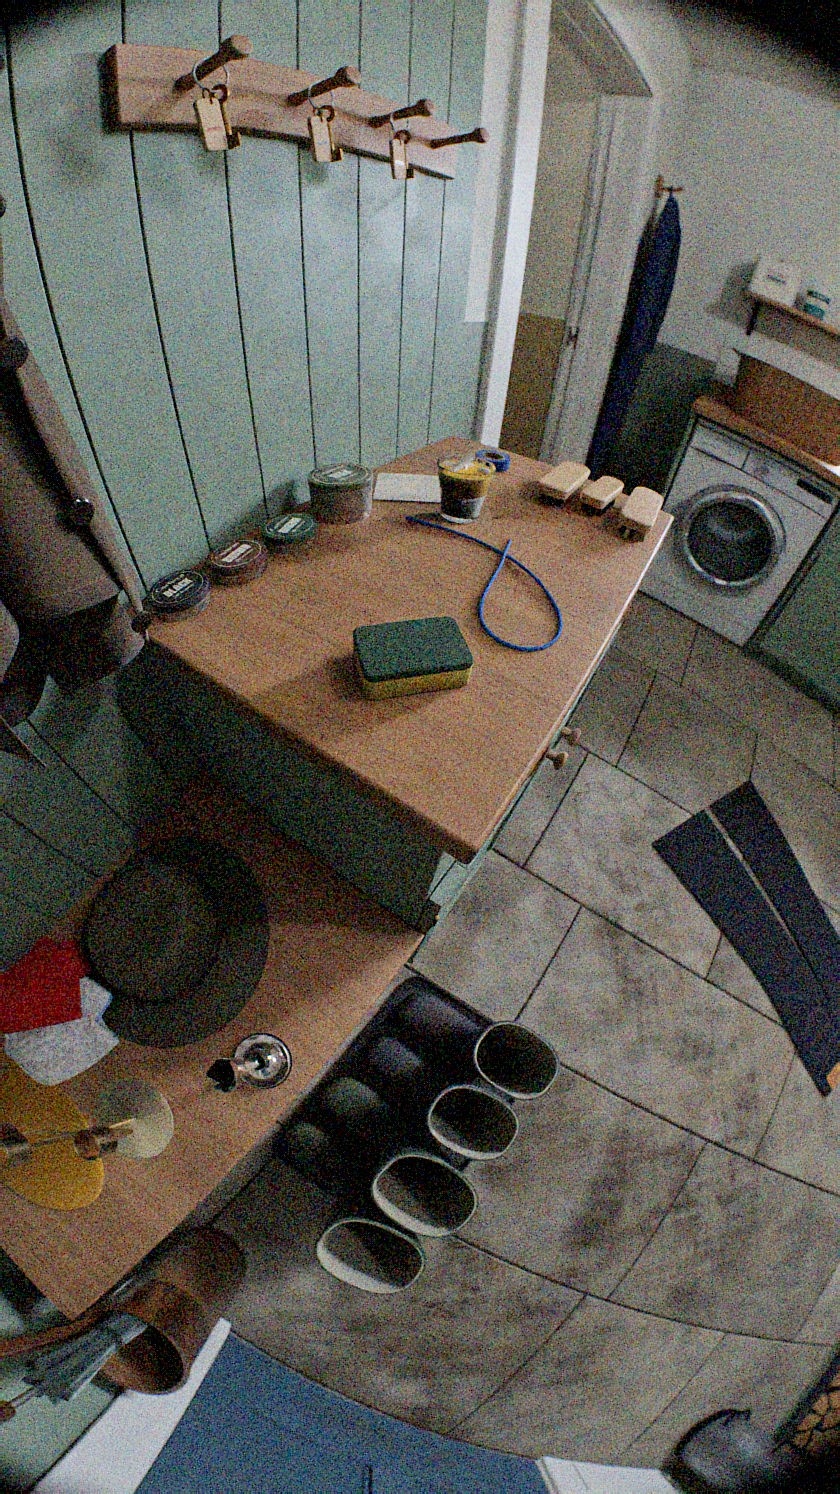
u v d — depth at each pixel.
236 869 0.657
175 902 0.523
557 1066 0.606
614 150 0.504
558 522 0.592
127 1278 0.478
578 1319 0.499
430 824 0.335
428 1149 0.556
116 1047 0.510
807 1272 0.420
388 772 0.356
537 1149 0.772
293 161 0.216
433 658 0.380
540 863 1.165
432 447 0.745
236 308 0.325
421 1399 0.382
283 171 0.221
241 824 0.711
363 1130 0.736
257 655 0.425
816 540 1.169
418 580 0.494
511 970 1.013
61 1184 0.375
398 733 0.377
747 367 0.942
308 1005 0.565
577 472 0.629
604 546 0.563
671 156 0.551
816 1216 0.524
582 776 1.314
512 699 0.400
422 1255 0.419
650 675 1.561
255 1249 0.627
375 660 0.378
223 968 0.578
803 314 0.760
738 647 1.697
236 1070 0.372
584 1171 0.732
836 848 1.161
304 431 0.515
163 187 0.174
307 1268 0.608
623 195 0.636
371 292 0.423
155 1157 0.429
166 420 0.363
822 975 0.925
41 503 0.193
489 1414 0.338
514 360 1.361
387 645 0.388
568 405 1.370
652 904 1.094
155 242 0.215
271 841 0.697
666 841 1.186
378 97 0.170
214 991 0.560
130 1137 0.435
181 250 0.237
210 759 0.672
